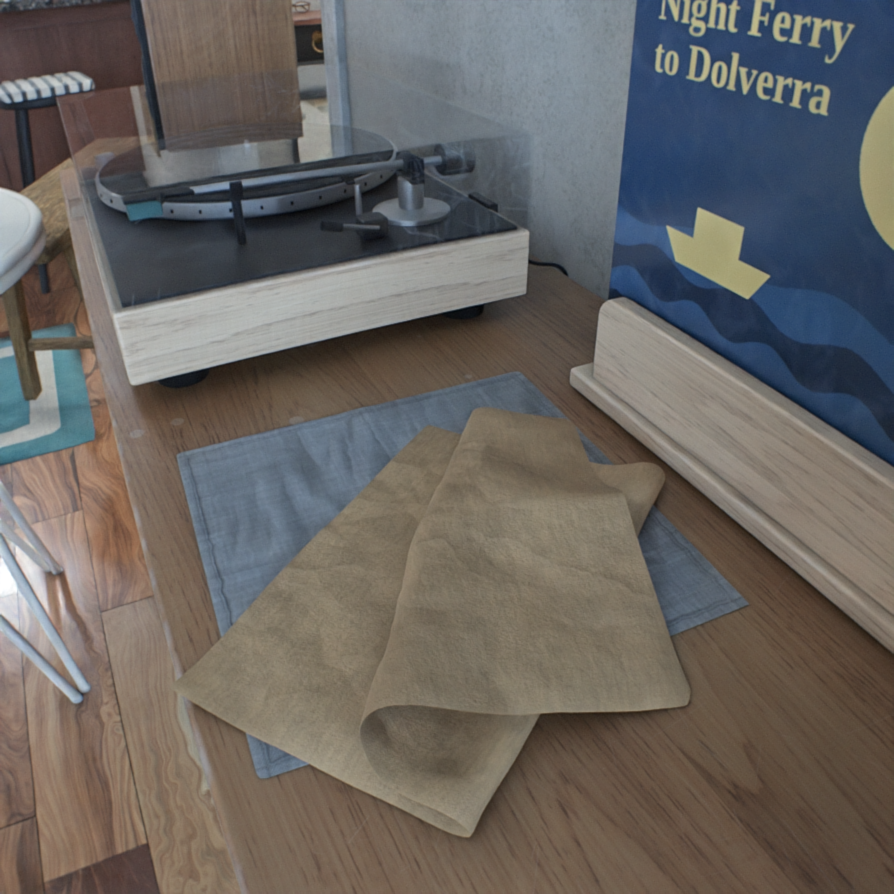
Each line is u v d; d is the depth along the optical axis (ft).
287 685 1.174
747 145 1.309
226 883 3.277
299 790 1.051
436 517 1.418
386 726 1.100
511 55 2.861
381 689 1.064
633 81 1.518
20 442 6.082
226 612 1.320
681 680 1.197
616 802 1.037
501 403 1.877
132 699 4.087
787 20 1.157
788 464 1.361
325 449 1.720
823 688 1.187
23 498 5.505
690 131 1.420
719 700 1.175
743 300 1.425
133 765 3.753
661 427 1.672
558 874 0.954
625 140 1.594
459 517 1.415
